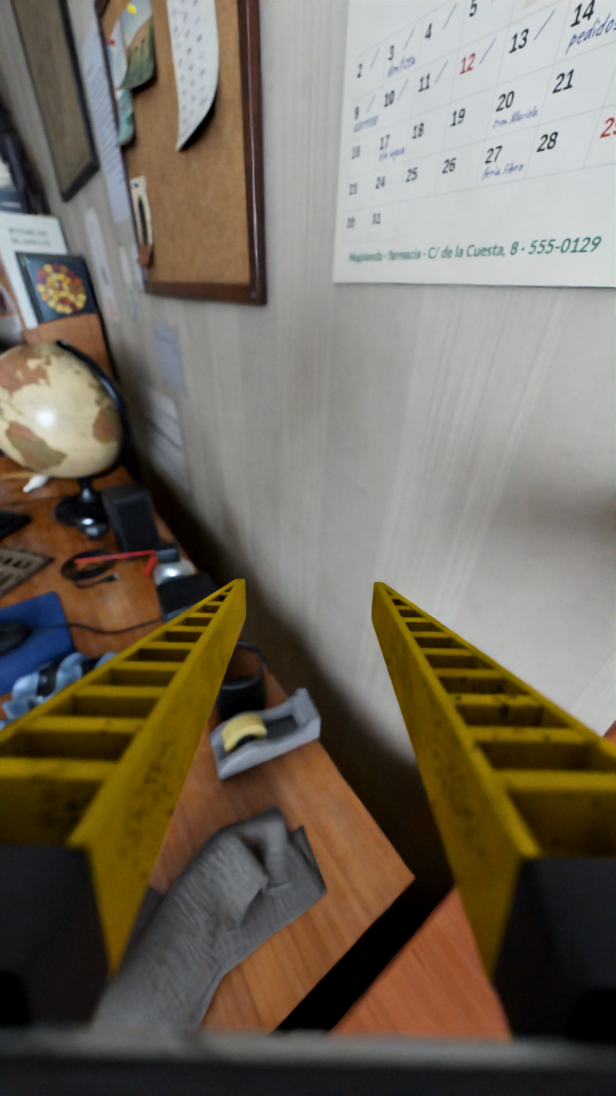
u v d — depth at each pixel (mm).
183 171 604
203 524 1200
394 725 614
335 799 488
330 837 454
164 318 916
